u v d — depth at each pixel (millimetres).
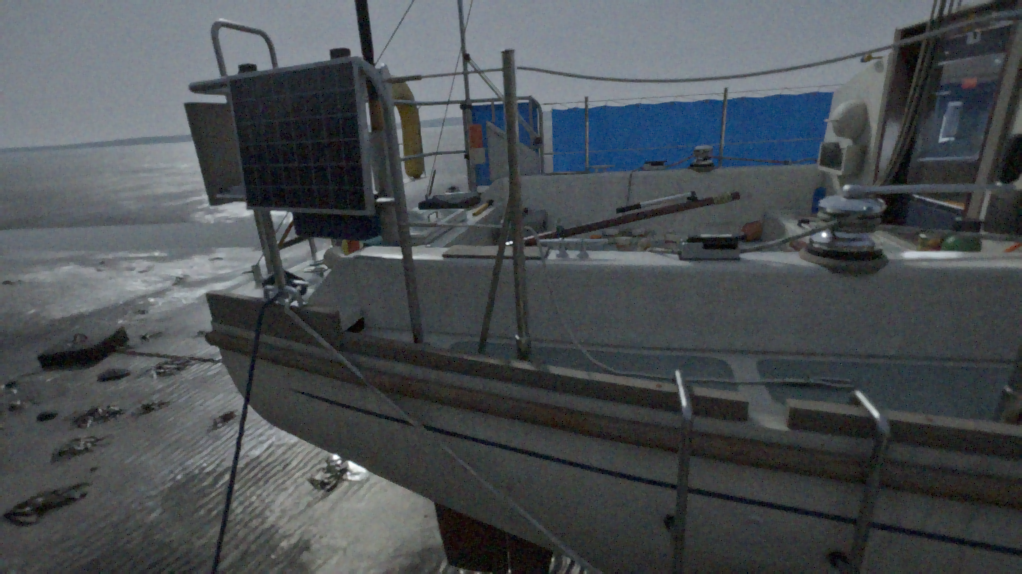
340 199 1071
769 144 2903
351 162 1032
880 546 828
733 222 2658
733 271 996
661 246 2503
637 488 961
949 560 795
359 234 1155
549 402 969
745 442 830
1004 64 1333
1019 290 892
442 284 1191
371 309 1279
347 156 1033
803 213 2455
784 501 855
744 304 1010
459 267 1162
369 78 976
